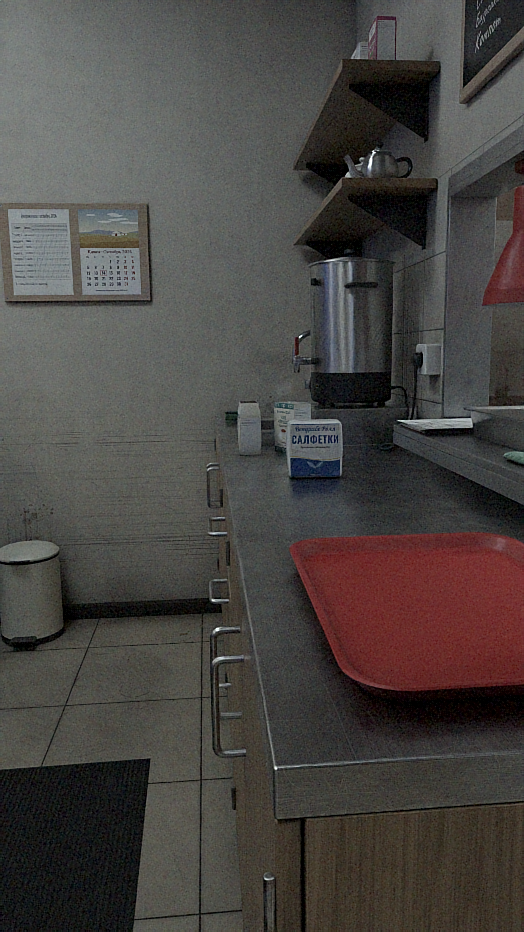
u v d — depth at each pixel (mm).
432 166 1866
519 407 1547
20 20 2589
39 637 2727
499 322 2948
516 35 1314
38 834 1643
